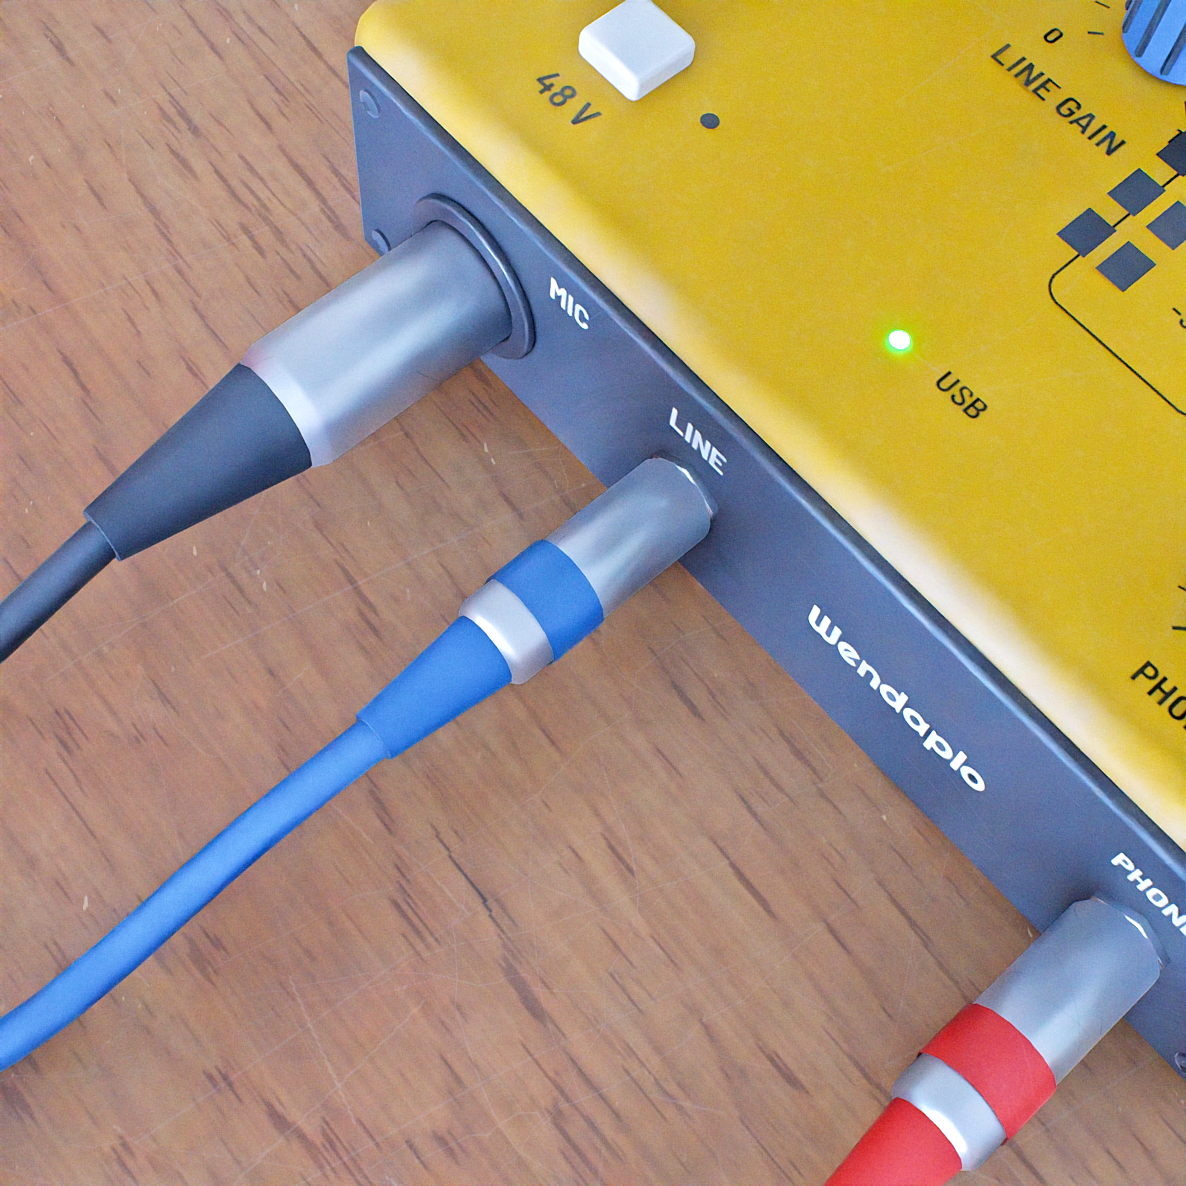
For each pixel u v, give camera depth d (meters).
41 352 0.257
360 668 0.239
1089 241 0.213
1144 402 0.204
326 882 0.226
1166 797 0.185
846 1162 0.188
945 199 0.215
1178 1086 0.222
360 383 0.219
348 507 0.250
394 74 0.222
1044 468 0.199
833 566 0.204
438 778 0.233
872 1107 0.219
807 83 0.221
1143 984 0.196
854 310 0.207
